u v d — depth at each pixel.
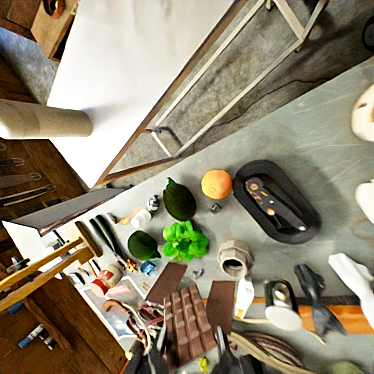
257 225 0.317
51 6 0.780
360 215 0.248
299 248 0.303
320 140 0.232
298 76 0.908
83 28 0.397
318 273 0.307
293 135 0.242
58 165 1.867
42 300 1.372
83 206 1.233
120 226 0.481
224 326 0.303
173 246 0.369
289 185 0.246
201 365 0.553
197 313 0.234
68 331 1.437
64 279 1.544
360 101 0.192
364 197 0.221
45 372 1.229
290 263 0.321
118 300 0.669
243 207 0.287
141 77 0.389
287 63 0.905
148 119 0.449
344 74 0.200
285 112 0.235
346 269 0.255
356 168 0.229
